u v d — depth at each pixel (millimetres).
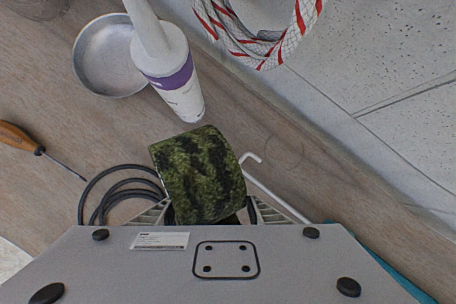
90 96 416
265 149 413
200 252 81
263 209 148
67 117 413
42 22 425
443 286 401
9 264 1184
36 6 395
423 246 405
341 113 347
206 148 153
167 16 475
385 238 405
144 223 129
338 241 87
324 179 411
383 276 69
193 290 64
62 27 425
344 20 208
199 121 416
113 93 403
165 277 69
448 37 170
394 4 171
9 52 420
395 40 191
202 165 148
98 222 401
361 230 405
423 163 308
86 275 69
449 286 401
